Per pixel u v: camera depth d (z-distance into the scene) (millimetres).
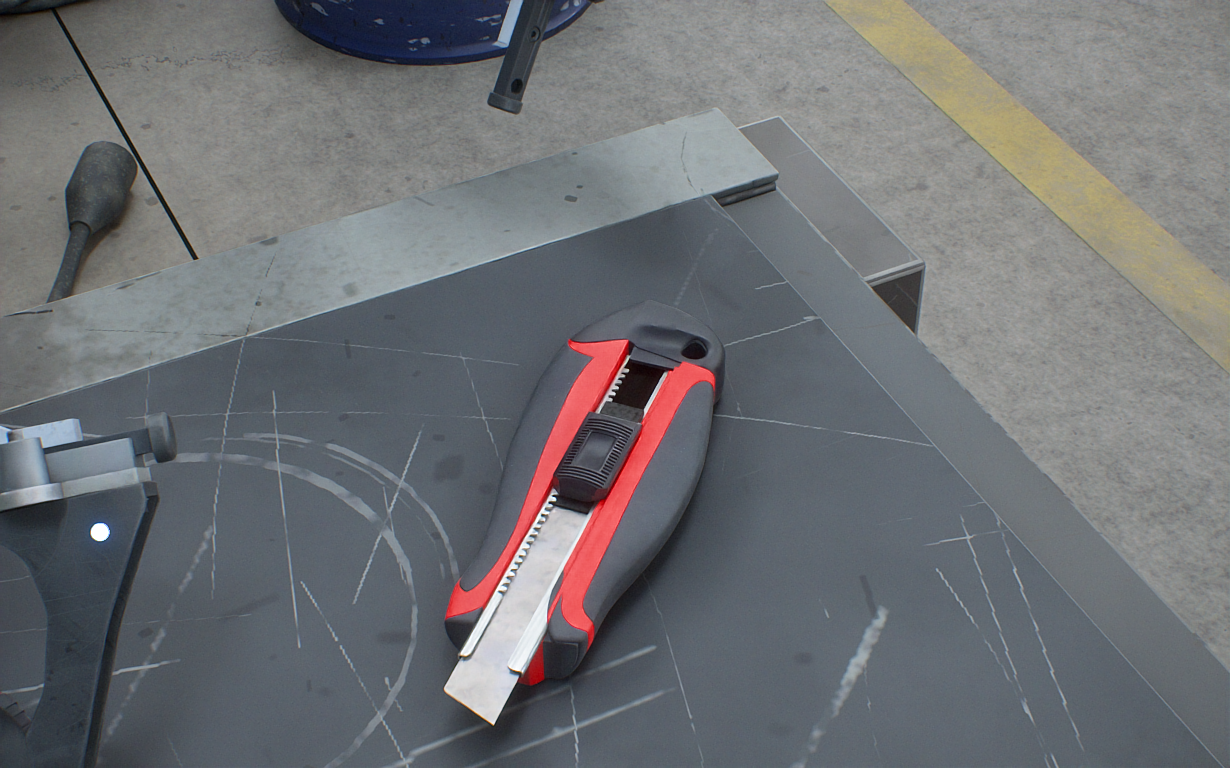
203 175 2384
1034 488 682
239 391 709
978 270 2250
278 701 609
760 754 594
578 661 607
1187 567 1927
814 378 712
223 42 2589
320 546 655
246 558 651
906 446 687
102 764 592
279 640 626
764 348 724
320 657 621
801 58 2556
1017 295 2218
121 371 716
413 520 663
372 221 778
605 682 614
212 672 617
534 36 770
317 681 614
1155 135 2433
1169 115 2463
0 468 523
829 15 2628
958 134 2436
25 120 2467
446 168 2392
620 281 751
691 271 755
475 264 759
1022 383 2115
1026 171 2381
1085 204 2335
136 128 2453
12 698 610
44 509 532
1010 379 2120
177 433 693
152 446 541
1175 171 2381
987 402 2094
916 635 626
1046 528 669
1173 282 2232
